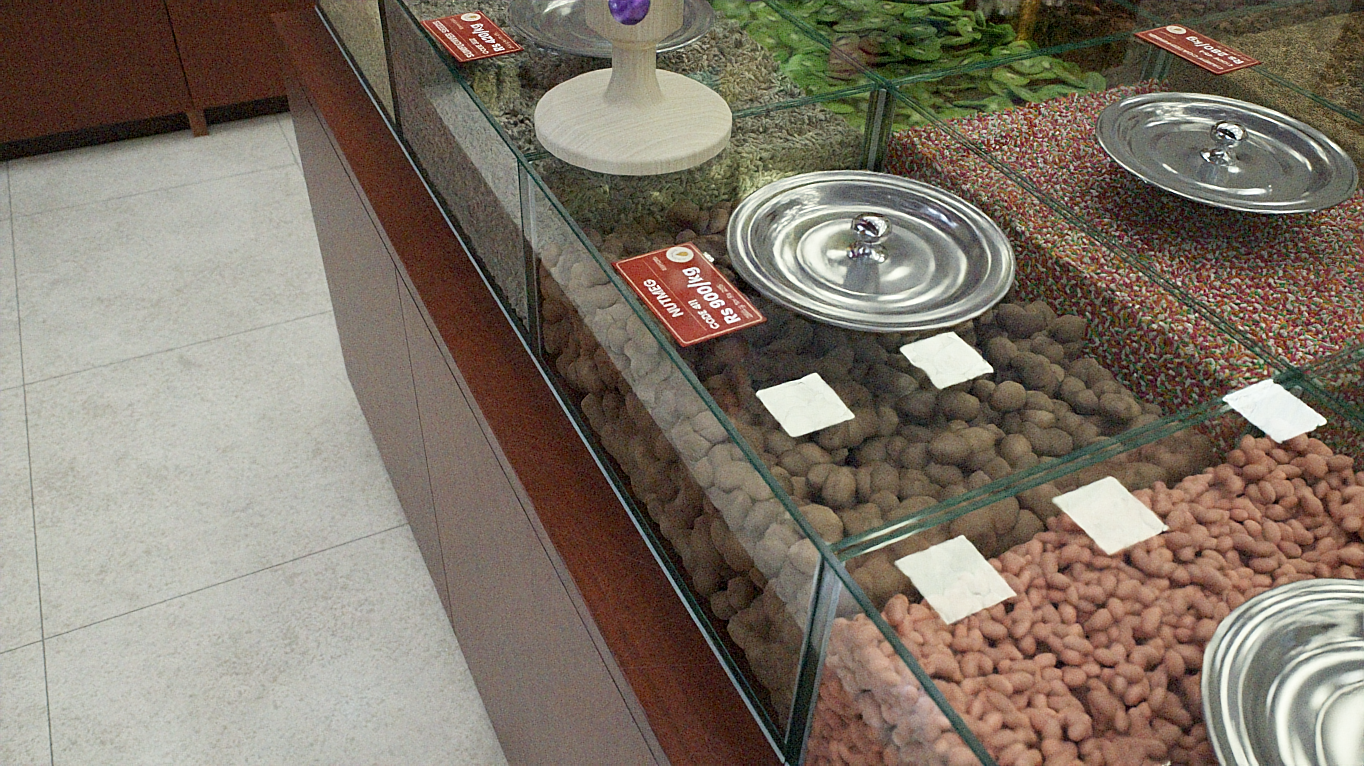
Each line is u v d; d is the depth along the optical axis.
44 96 2.408
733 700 0.674
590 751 0.845
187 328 2.070
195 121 2.607
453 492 1.123
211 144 2.609
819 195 0.766
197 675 1.493
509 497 0.862
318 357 2.018
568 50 0.922
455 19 0.969
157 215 2.365
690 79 0.848
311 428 1.873
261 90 2.615
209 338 2.050
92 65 2.414
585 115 0.794
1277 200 0.774
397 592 1.612
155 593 1.596
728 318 0.647
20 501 1.724
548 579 0.812
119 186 2.450
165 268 2.216
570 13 1.010
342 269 1.486
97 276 2.188
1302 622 0.489
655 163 0.769
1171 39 0.988
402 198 1.108
